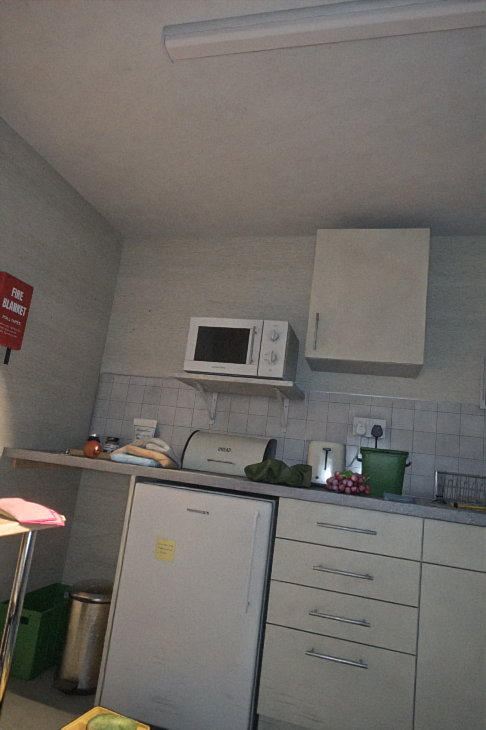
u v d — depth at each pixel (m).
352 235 2.170
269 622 1.656
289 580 1.669
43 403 2.257
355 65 1.444
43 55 1.556
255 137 1.825
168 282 2.716
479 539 1.552
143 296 2.738
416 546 1.593
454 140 1.708
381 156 1.843
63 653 1.915
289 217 2.389
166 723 1.640
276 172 2.030
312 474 1.960
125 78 1.610
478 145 1.718
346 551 1.644
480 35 1.298
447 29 1.223
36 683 1.912
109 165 2.133
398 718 1.502
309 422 2.340
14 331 1.985
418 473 2.169
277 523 1.721
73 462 1.931
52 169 2.203
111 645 1.744
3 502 1.390
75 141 1.990
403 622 1.555
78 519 2.544
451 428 2.174
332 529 1.670
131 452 1.923
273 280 2.558
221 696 1.615
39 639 1.965
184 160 2.026
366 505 1.622
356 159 1.879
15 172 1.986
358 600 1.602
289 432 2.354
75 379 2.486
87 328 2.557
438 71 1.428
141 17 1.372
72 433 2.493
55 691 1.871
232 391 2.381
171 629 1.703
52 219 2.227
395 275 2.081
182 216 2.517
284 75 1.515
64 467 2.407
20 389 2.103
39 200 2.135
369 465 1.863
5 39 1.511
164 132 1.862
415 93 1.521
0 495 2.032
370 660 1.556
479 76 1.428
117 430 2.588
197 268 2.689
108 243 2.695
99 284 2.637
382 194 2.093
